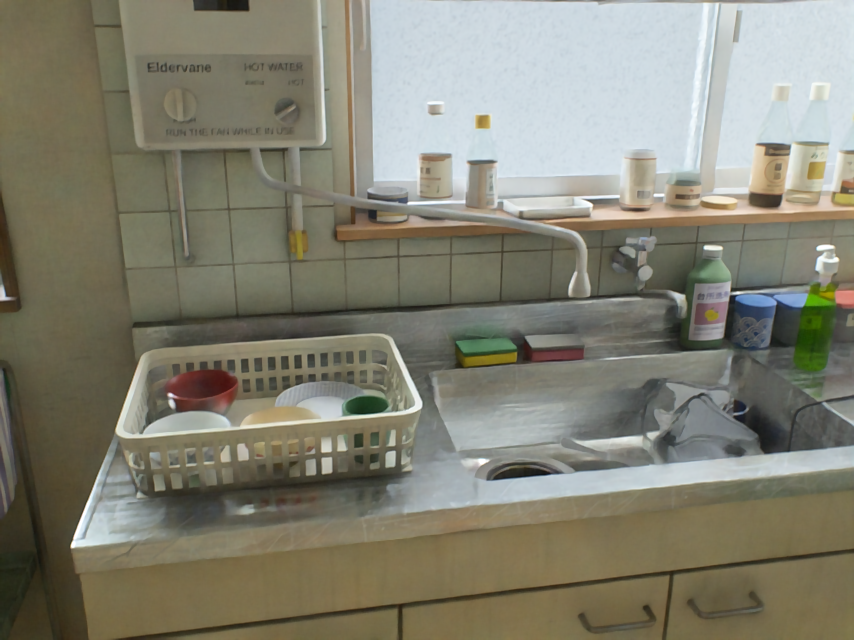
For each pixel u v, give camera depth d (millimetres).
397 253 1474
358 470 1100
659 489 1079
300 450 1065
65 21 1255
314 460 1144
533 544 1093
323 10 1313
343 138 1393
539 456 1503
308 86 1220
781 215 1559
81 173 1333
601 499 1067
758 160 1567
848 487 1139
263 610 1048
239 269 1430
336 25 1330
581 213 1498
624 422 1564
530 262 1528
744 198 1676
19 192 1326
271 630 1058
